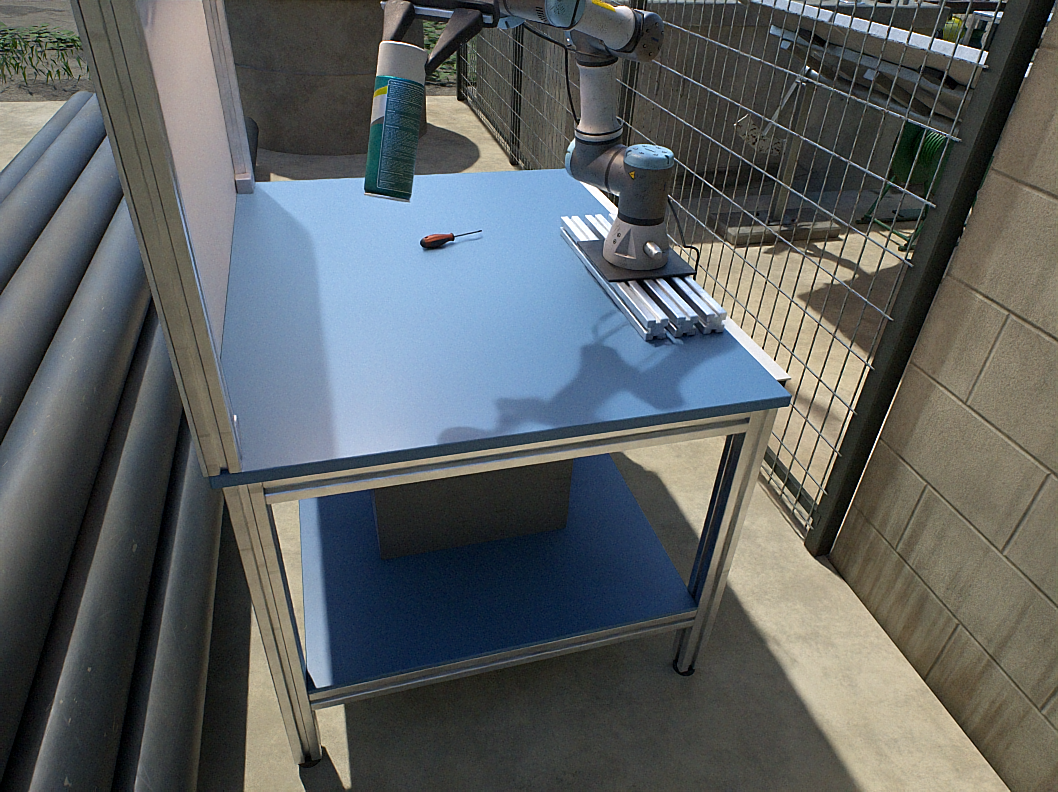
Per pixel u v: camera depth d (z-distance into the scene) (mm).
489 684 1532
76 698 1046
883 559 1668
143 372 1703
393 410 1063
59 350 1504
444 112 5267
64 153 2518
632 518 1620
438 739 1429
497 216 1700
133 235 1997
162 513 1481
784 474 1948
